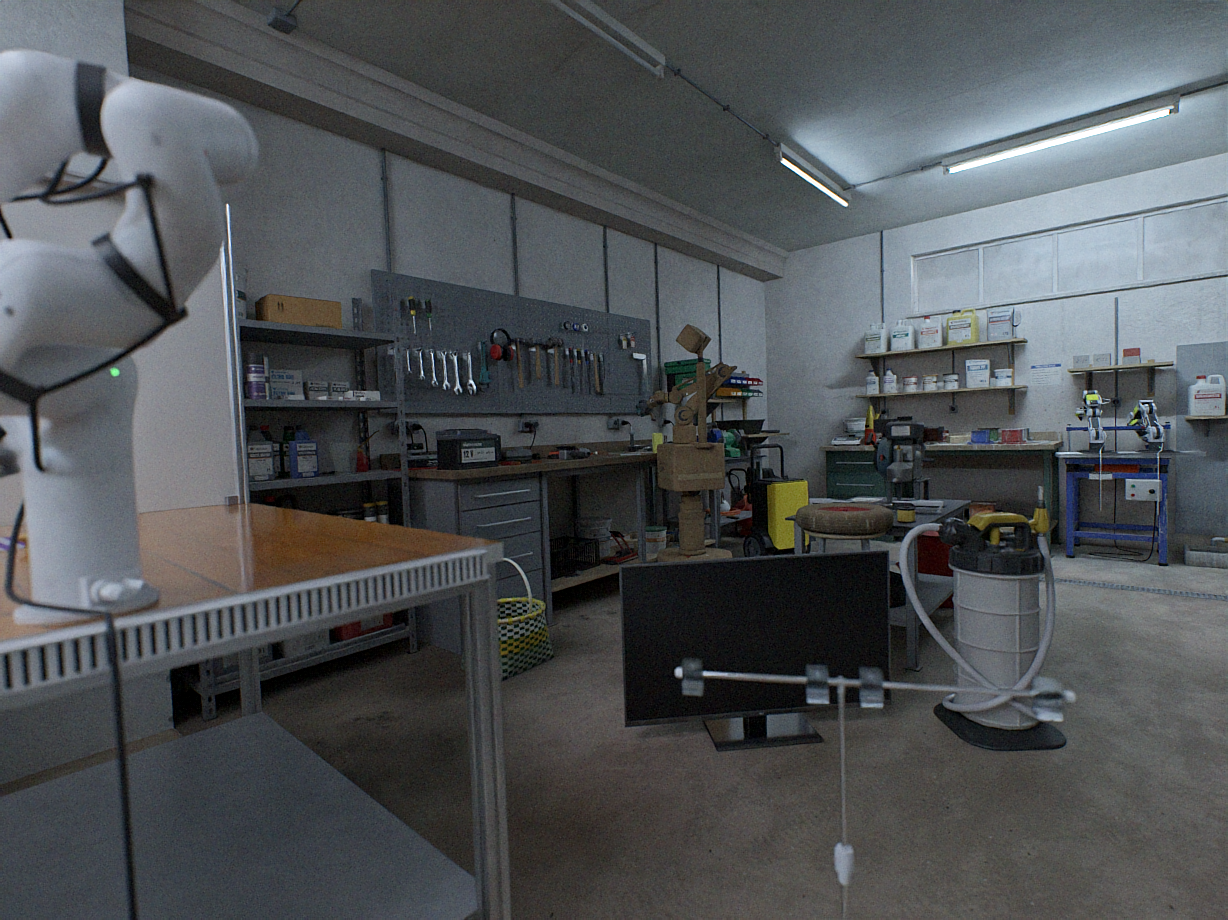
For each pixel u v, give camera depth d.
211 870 1.200
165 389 1.762
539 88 3.250
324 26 2.704
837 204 5.131
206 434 1.837
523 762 1.991
